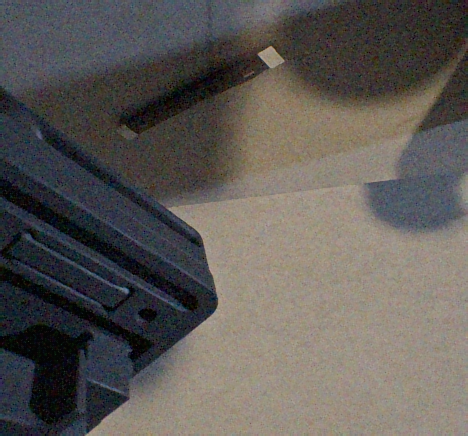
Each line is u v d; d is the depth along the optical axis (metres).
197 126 0.305
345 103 0.284
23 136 0.070
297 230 0.472
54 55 0.254
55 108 0.291
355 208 0.466
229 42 0.245
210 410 0.421
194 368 0.441
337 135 0.311
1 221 0.068
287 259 0.462
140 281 0.081
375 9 0.226
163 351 0.090
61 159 0.073
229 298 0.461
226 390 0.425
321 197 0.481
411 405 0.382
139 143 0.321
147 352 0.090
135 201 0.090
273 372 0.421
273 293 0.451
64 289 0.077
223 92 0.277
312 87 0.272
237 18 0.232
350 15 0.229
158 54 0.252
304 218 0.476
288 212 0.483
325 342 0.420
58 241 0.072
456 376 0.382
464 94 0.276
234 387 0.424
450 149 0.322
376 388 0.394
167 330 0.087
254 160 0.337
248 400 0.416
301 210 0.481
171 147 0.325
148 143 0.321
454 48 0.246
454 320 0.400
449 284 0.413
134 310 0.083
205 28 0.237
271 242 0.474
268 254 0.470
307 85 0.271
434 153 0.327
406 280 0.424
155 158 0.336
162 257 0.077
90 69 0.262
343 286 0.437
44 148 0.072
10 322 0.082
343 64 0.257
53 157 0.072
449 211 0.440
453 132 0.306
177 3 0.225
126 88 0.275
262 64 0.251
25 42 0.247
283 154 0.330
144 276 0.082
